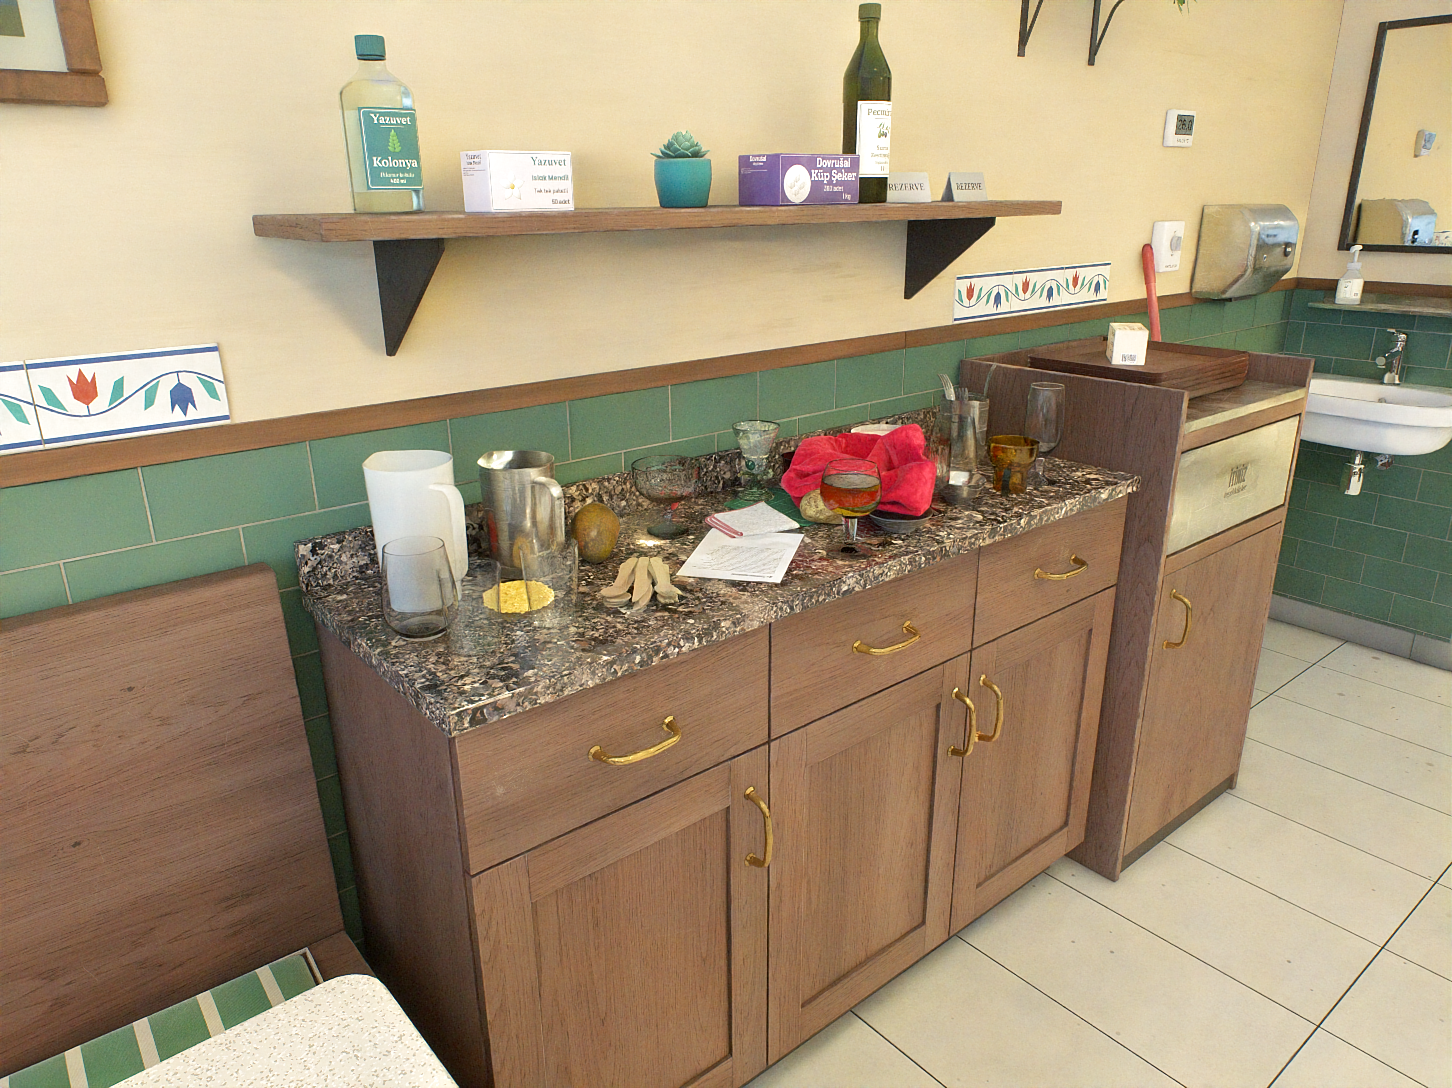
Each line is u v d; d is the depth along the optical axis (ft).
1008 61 6.701
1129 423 6.227
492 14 4.438
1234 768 8.031
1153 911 6.787
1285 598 11.171
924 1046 5.737
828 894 5.246
